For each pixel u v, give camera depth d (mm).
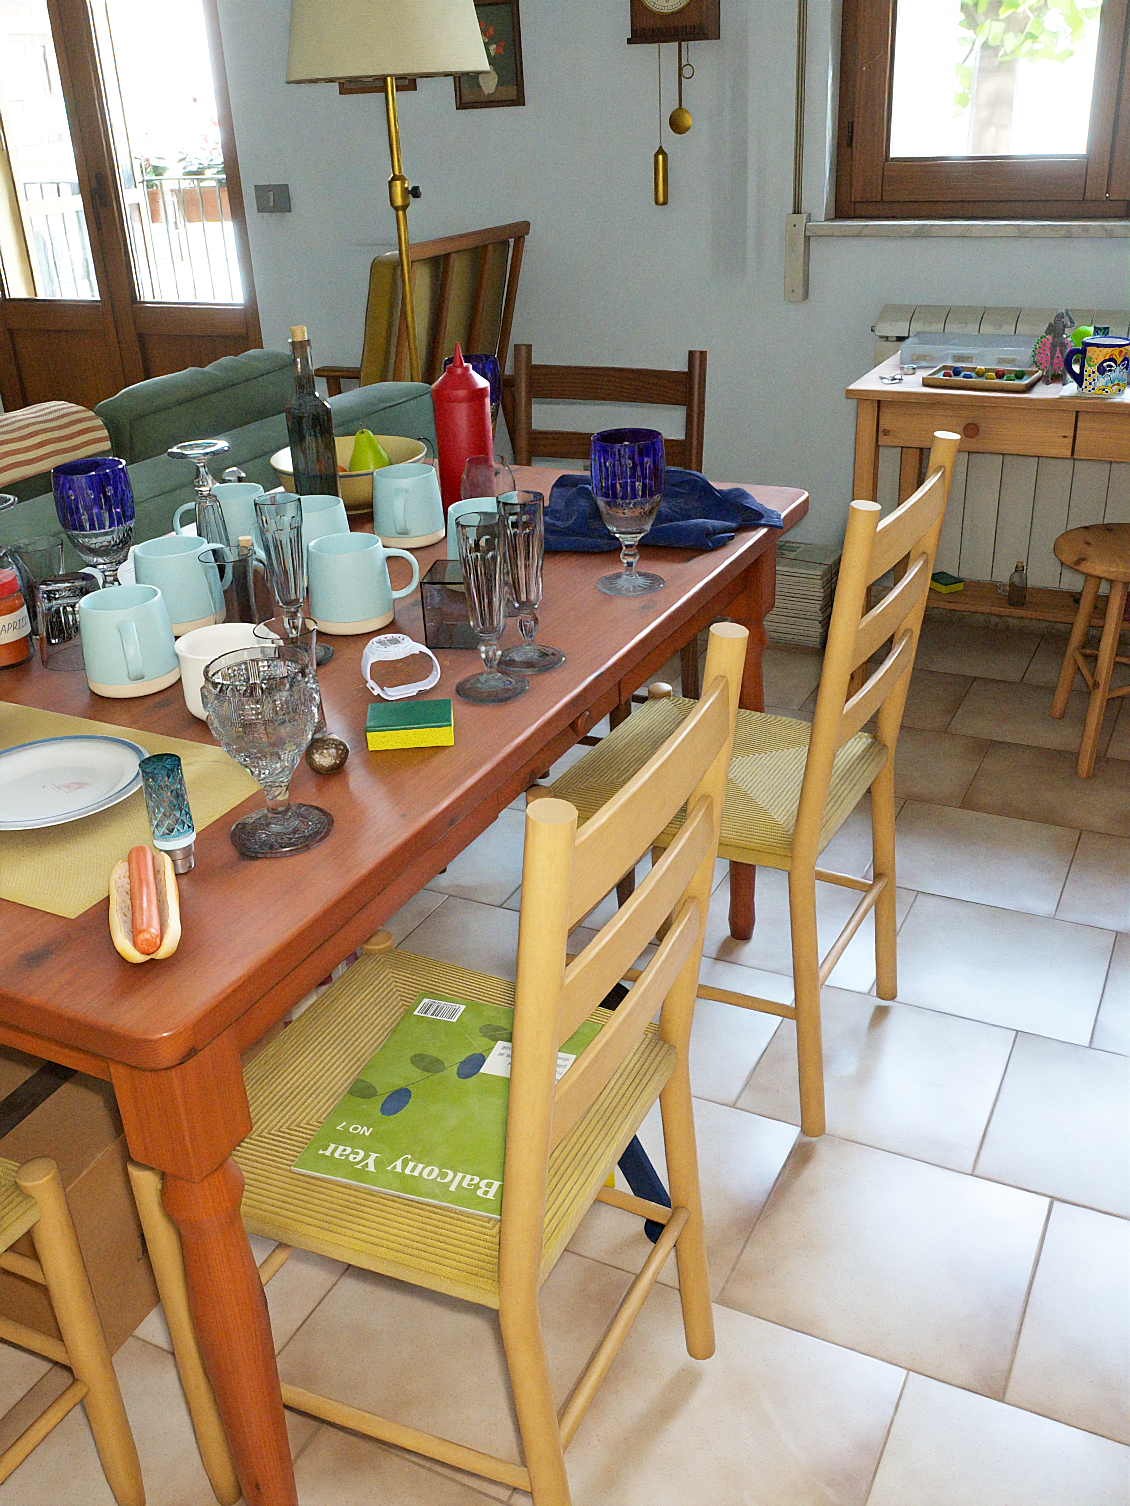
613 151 3416
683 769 1042
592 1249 1681
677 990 1295
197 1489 1410
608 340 3635
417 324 3246
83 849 1106
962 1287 1600
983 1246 1655
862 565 1454
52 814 1152
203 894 1039
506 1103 1245
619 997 1642
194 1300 1087
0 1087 1607
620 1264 1657
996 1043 2000
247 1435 1152
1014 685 3153
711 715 1093
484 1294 1078
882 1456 1409
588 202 3501
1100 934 2237
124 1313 1572
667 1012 1313
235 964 953
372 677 1413
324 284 3961
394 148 2702
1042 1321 1551
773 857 1662
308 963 1124
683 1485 1389
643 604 1573
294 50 2549
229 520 1726
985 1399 1463
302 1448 1449
